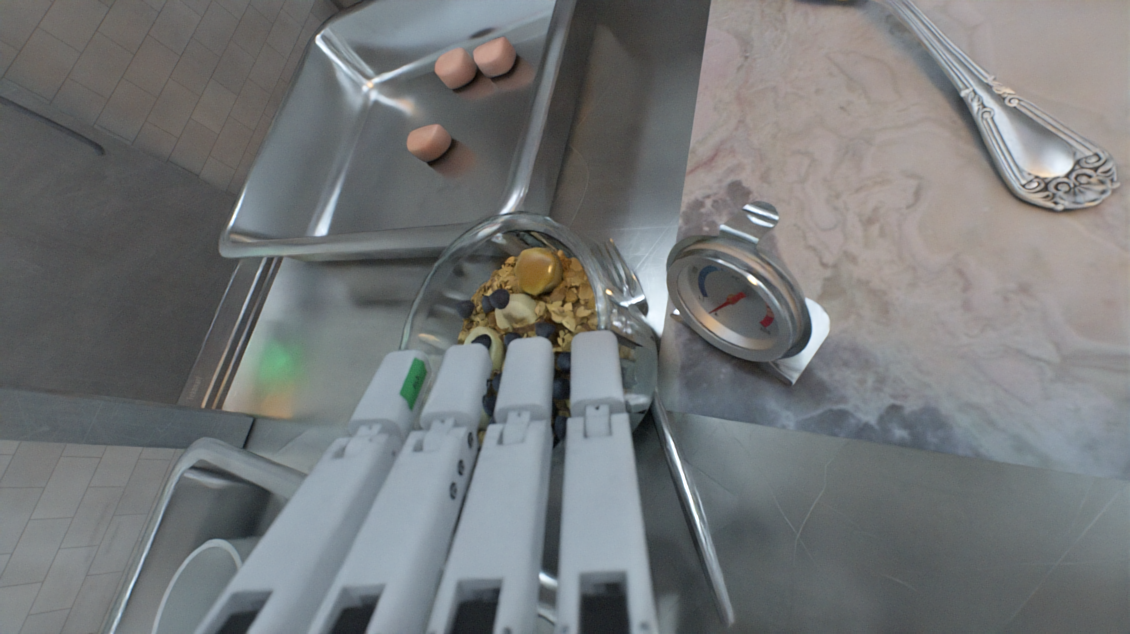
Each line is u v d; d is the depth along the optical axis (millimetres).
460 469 97
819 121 222
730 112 248
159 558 265
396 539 77
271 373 378
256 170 379
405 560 74
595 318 170
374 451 100
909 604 150
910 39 214
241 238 367
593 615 64
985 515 148
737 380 199
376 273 356
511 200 214
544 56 240
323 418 326
